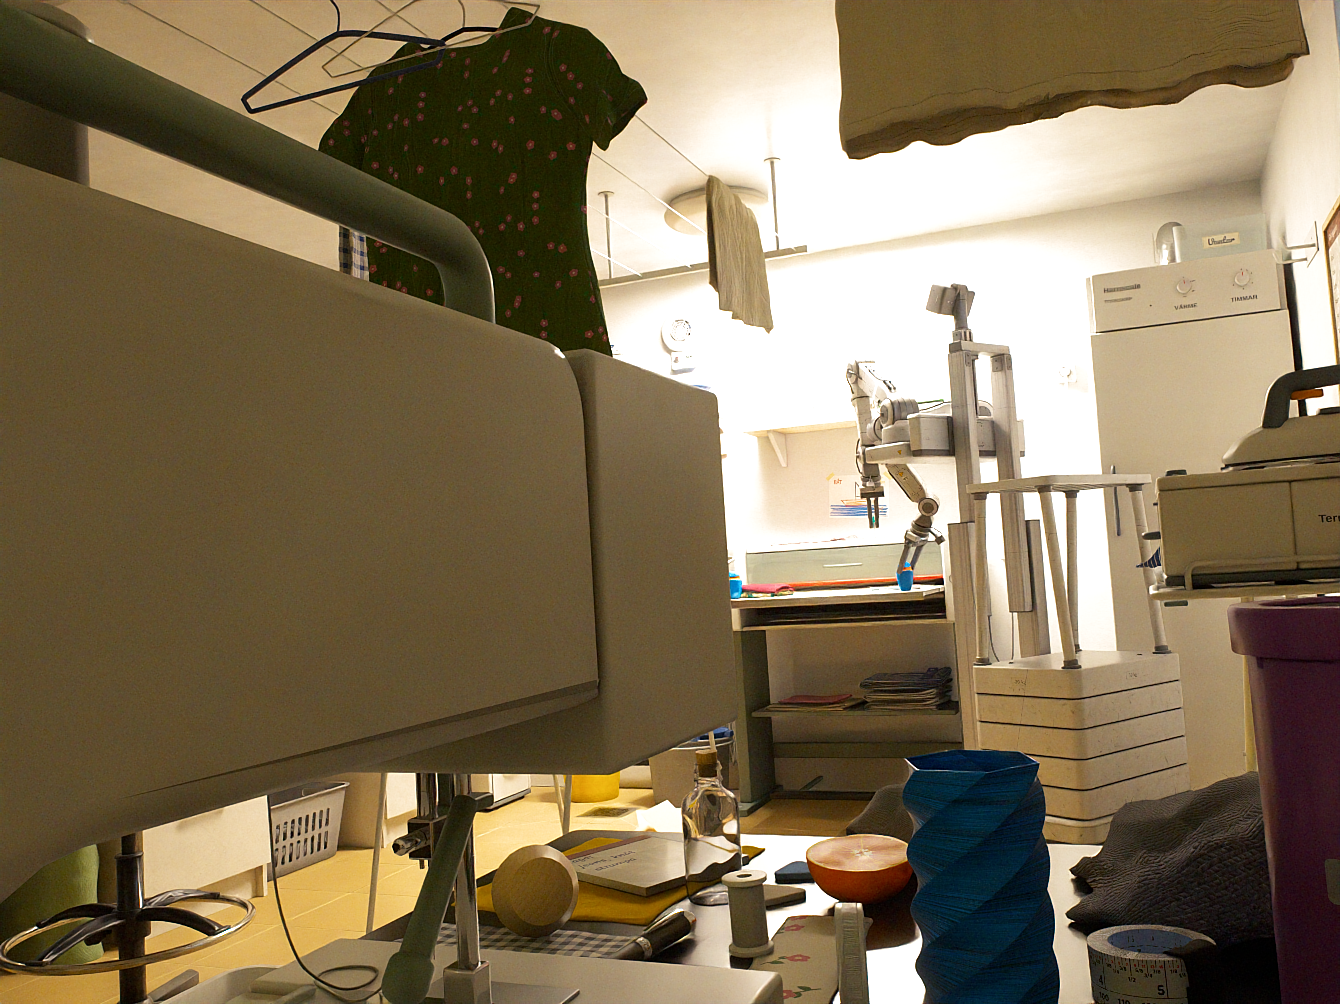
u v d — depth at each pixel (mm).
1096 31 1324
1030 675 3147
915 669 4615
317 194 236
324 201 238
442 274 290
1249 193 4216
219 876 3427
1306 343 3453
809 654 4785
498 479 265
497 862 3871
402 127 1864
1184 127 3644
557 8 2637
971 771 618
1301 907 477
